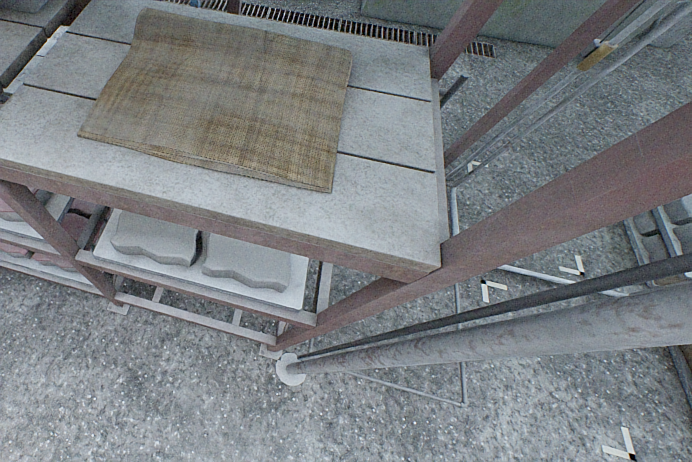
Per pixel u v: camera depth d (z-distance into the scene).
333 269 1.390
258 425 1.117
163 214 0.422
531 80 1.069
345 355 0.725
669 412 1.151
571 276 1.388
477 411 1.145
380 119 0.448
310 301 1.323
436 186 0.396
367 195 0.388
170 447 1.084
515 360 1.226
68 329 1.259
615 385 1.190
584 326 0.275
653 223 1.430
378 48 0.523
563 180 0.240
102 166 0.404
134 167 0.404
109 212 1.229
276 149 0.411
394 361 0.548
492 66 2.047
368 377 1.115
